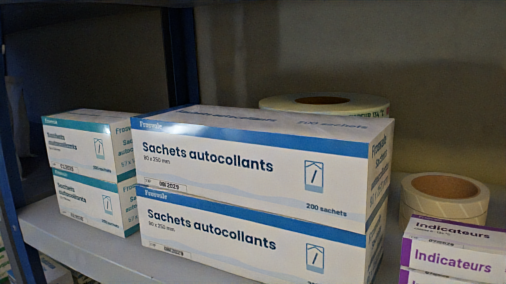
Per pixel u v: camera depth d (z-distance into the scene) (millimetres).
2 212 550
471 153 613
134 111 995
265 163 334
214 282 374
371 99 543
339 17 669
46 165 767
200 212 389
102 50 1001
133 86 974
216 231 385
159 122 390
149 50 916
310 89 729
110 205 463
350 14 658
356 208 299
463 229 296
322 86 715
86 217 500
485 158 603
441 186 491
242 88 807
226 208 371
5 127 527
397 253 415
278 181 332
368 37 652
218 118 394
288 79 747
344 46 676
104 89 1034
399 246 429
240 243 372
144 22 902
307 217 325
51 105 1187
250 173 345
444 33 590
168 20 835
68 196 513
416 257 289
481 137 599
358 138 293
